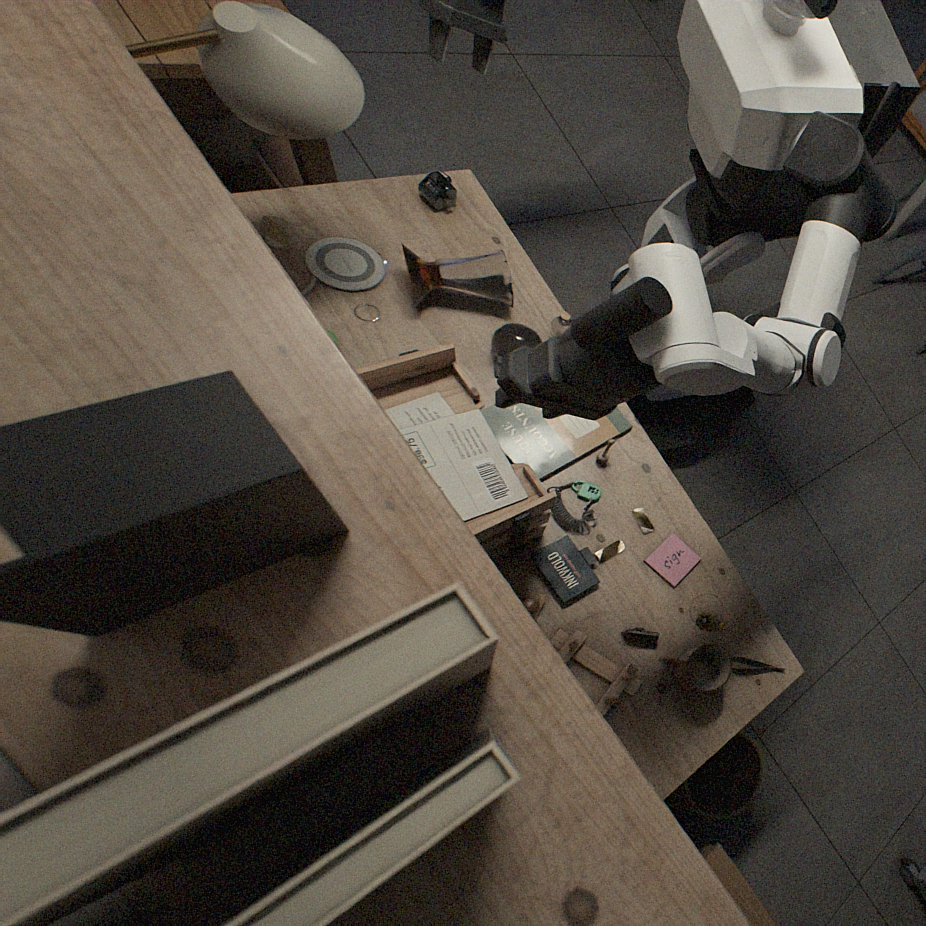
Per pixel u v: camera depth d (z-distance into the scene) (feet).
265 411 1.205
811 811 6.189
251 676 1.093
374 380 2.528
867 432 8.079
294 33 2.190
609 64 7.311
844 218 2.649
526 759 1.294
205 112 3.019
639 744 3.350
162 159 1.221
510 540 2.973
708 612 3.782
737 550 6.516
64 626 0.910
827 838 6.210
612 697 3.117
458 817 0.736
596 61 7.214
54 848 0.527
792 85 2.597
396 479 1.298
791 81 2.600
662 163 7.358
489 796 0.751
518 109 6.464
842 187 2.621
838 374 8.066
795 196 3.396
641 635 3.414
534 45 6.790
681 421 5.978
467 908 1.174
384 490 1.281
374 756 1.158
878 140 3.291
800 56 2.661
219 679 1.069
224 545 0.971
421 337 3.284
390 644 0.695
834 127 2.622
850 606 7.156
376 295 3.216
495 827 1.233
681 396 5.778
